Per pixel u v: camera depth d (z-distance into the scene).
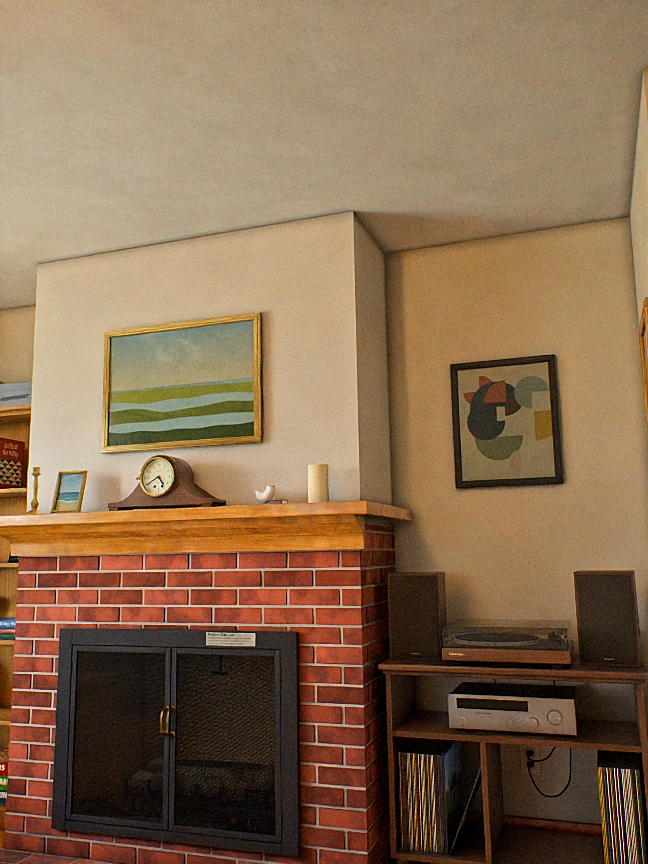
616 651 2.566
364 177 2.739
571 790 2.868
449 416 3.229
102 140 2.471
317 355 2.959
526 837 2.760
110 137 2.455
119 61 2.083
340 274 2.977
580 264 3.141
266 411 2.996
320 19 1.932
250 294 3.097
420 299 3.348
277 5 1.881
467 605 3.091
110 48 2.030
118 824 2.891
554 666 2.548
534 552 3.035
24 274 3.616
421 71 2.146
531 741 2.547
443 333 3.291
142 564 3.048
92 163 2.613
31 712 3.120
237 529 2.841
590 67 2.144
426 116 2.366
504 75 2.171
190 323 3.133
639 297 2.882
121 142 2.485
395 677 2.795
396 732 2.696
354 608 2.733
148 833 2.843
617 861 2.444
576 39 2.027
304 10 1.900
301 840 2.675
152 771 3.063
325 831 2.652
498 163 2.659
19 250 3.336
